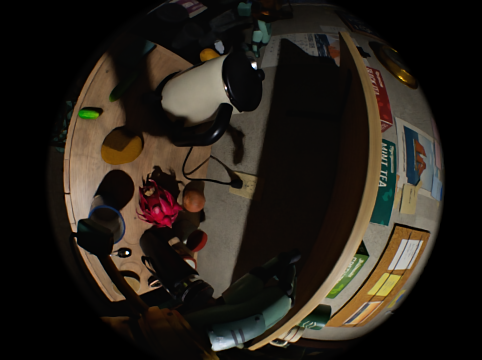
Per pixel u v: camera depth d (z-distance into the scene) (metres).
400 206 0.142
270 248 0.328
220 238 0.421
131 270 0.208
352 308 0.146
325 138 0.262
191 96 0.174
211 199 0.444
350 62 0.079
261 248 0.342
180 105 0.196
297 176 0.300
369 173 0.079
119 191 0.194
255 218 0.355
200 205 0.345
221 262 0.420
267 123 0.342
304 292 0.129
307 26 0.218
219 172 0.427
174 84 0.175
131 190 0.222
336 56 0.200
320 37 0.206
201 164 0.408
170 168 0.312
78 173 0.092
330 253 0.117
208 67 0.138
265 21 0.098
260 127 0.353
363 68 0.062
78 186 0.094
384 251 0.149
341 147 0.206
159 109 0.223
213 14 0.194
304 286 0.149
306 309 0.093
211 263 0.448
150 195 0.226
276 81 0.324
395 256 0.117
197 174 0.403
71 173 0.073
